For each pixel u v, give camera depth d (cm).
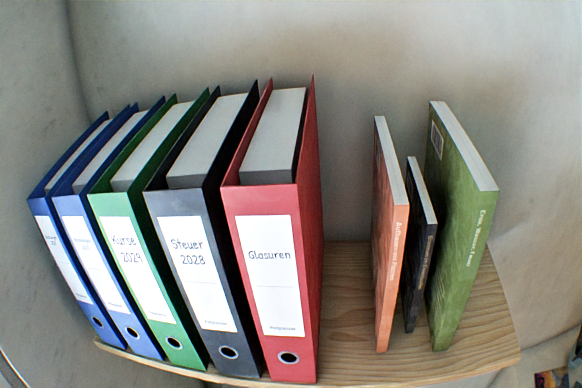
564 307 75.7
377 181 49.5
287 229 30.5
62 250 39.3
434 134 47.2
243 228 31.1
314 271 44.1
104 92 57.0
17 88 35.7
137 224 33.1
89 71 54.5
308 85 53.0
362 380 45.1
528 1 36.1
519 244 63.8
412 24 44.8
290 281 34.2
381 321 44.0
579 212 55.4
